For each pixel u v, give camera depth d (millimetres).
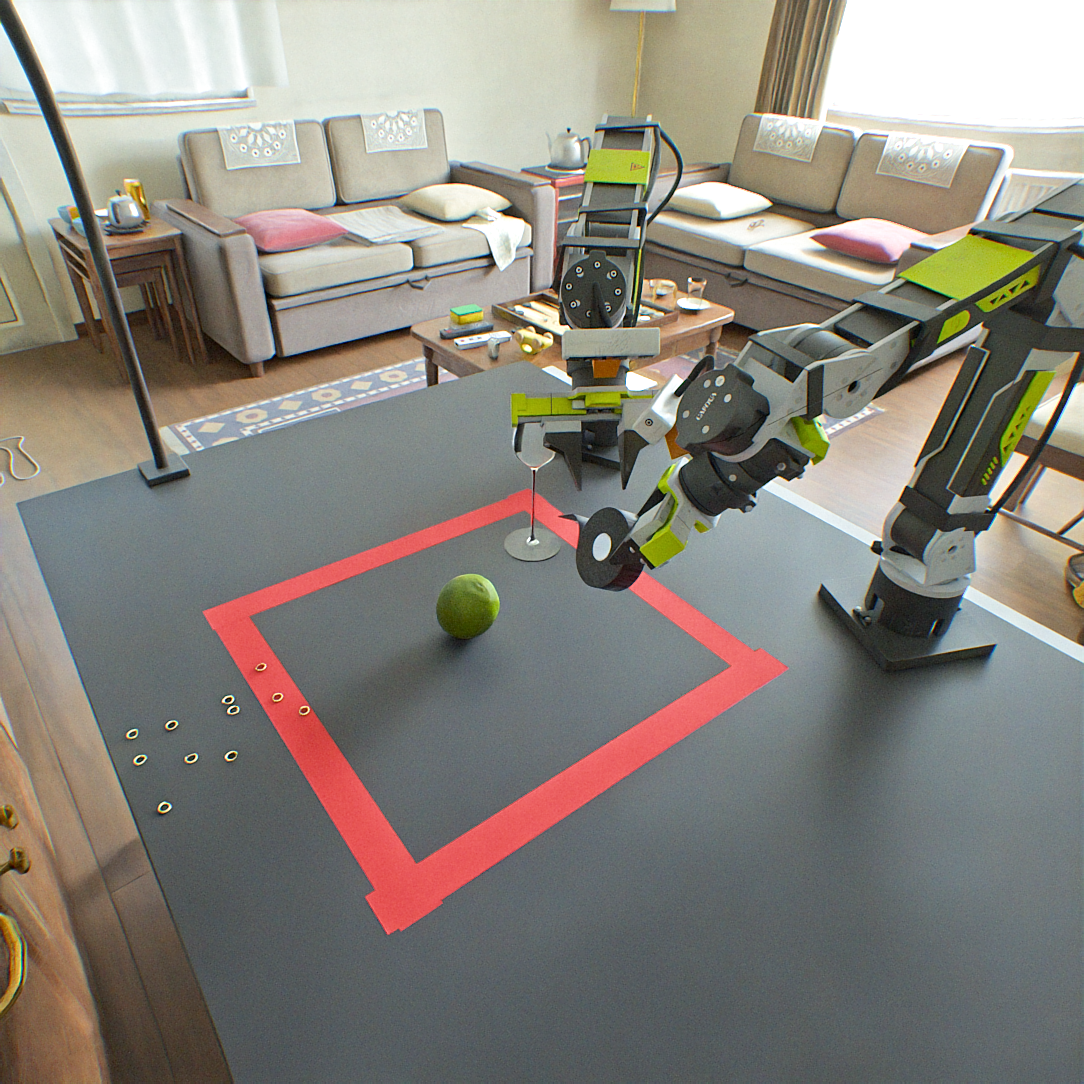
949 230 3036
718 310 2637
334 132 3556
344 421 1287
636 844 660
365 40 3724
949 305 591
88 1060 967
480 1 3991
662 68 4724
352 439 1237
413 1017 546
